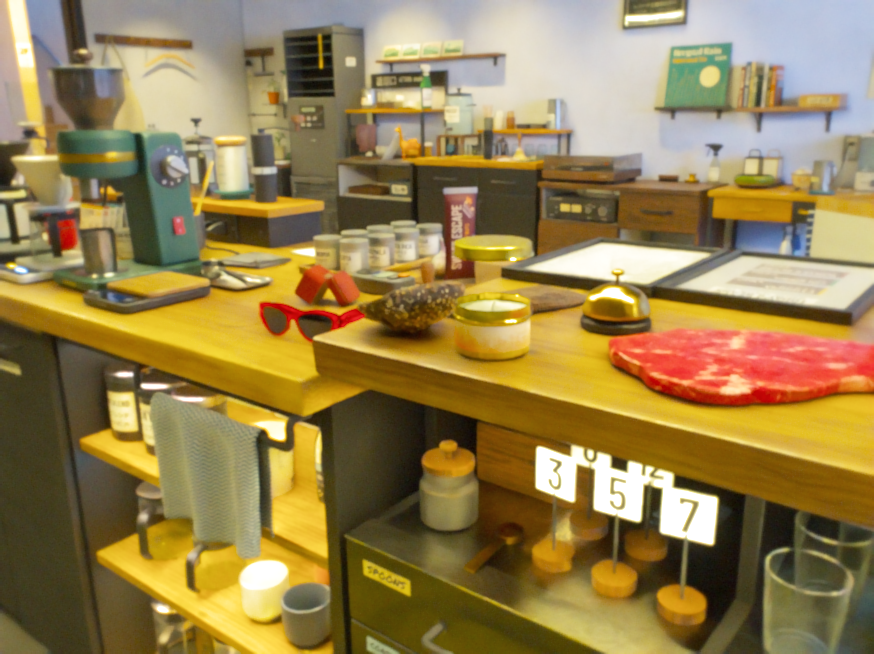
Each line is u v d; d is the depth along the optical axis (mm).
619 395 672
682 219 3728
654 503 1010
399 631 922
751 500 781
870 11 3443
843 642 748
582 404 658
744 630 766
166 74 5530
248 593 1213
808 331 852
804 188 3615
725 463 591
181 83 5634
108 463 1437
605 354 784
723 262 1161
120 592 1502
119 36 5205
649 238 4269
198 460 1024
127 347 1090
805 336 774
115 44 5206
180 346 1007
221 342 1017
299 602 1221
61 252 1399
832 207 2187
